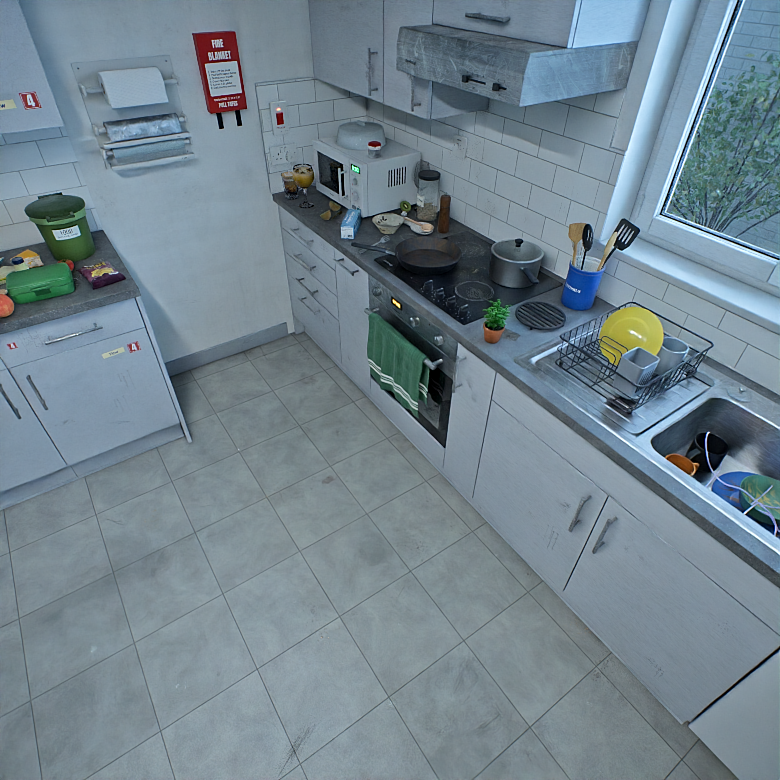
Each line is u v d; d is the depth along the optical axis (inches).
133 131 85.36
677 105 63.75
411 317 79.03
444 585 80.55
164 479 95.55
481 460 78.92
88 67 79.86
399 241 91.31
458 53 59.94
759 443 59.34
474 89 59.77
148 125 86.22
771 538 46.38
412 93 75.18
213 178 99.82
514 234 87.63
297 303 121.73
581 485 62.01
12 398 78.21
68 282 75.39
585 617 75.73
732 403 60.45
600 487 59.42
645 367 55.72
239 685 69.40
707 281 65.92
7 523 87.98
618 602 64.27
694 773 62.69
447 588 80.19
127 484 94.56
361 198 95.24
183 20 83.55
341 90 104.27
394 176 96.43
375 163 92.48
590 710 67.69
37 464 86.50
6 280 73.95
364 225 96.22
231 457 99.80
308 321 119.99
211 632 74.64
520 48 54.49
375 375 93.52
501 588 80.30
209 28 86.14
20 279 73.76
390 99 82.47
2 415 78.76
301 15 92.89
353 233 90.94
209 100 90.46
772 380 61.63
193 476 96.17
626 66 61.45
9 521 88.28
